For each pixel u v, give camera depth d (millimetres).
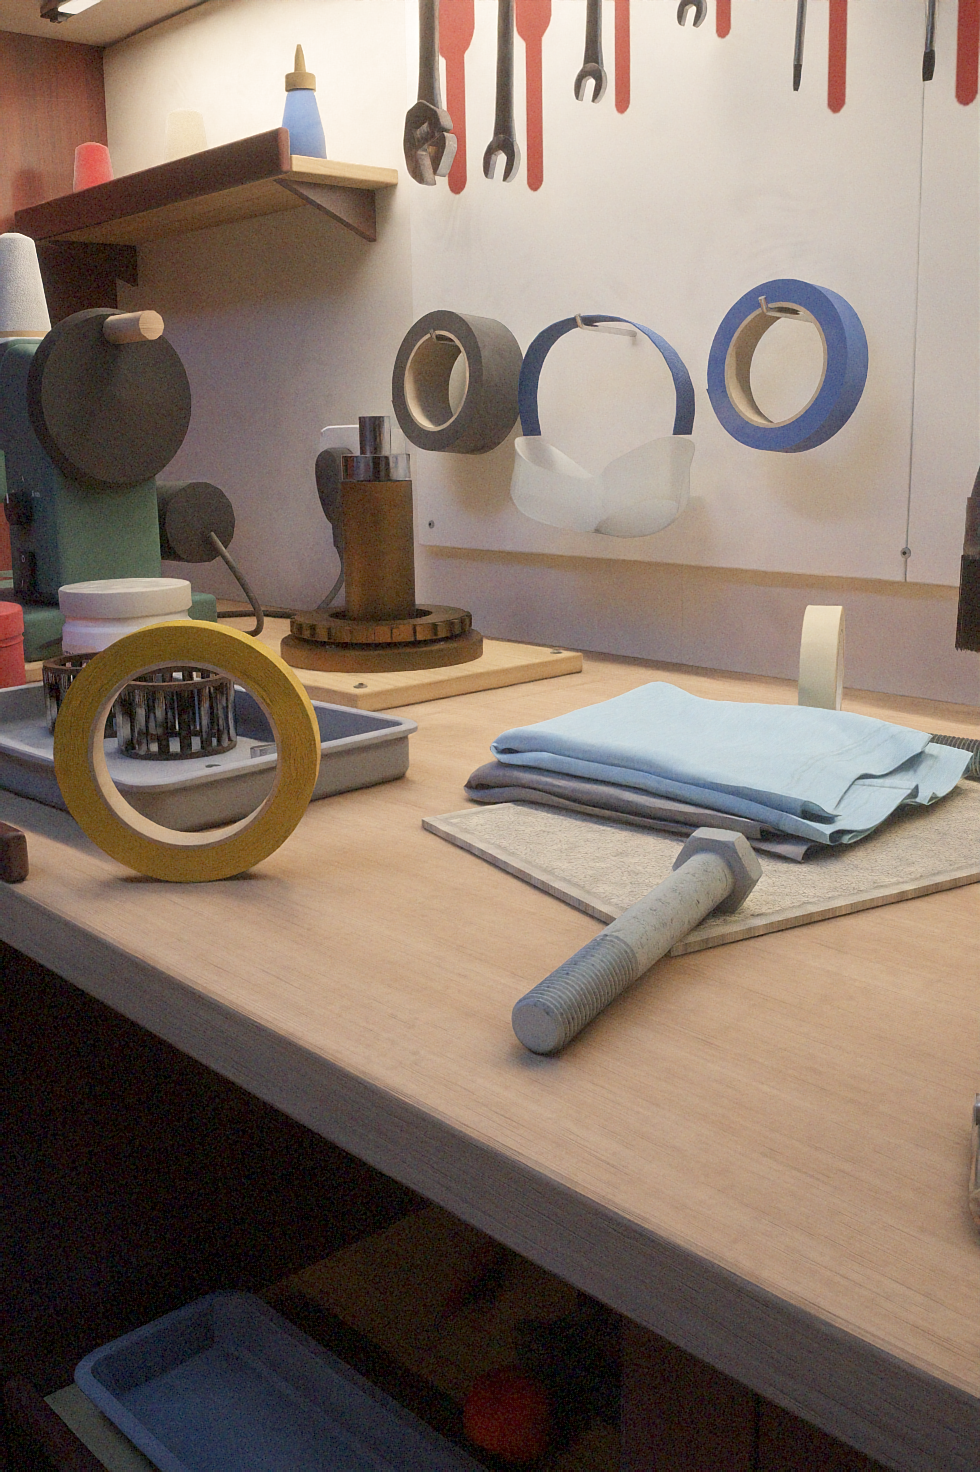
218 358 1490
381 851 614
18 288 1155
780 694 952
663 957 485
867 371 876
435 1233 1021
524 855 589
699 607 1059
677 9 921
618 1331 895
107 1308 869
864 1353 279
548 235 1090
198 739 828
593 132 1038
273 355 1414
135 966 497
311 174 1170
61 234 1458
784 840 586
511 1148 358
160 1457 746
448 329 1112
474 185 1141
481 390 1089
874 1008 439
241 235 1422
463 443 1123
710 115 958
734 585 1030
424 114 1117
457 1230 1025
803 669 753
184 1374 862
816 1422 291
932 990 451
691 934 494
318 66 1286
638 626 1108
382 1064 407
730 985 460
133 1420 776
